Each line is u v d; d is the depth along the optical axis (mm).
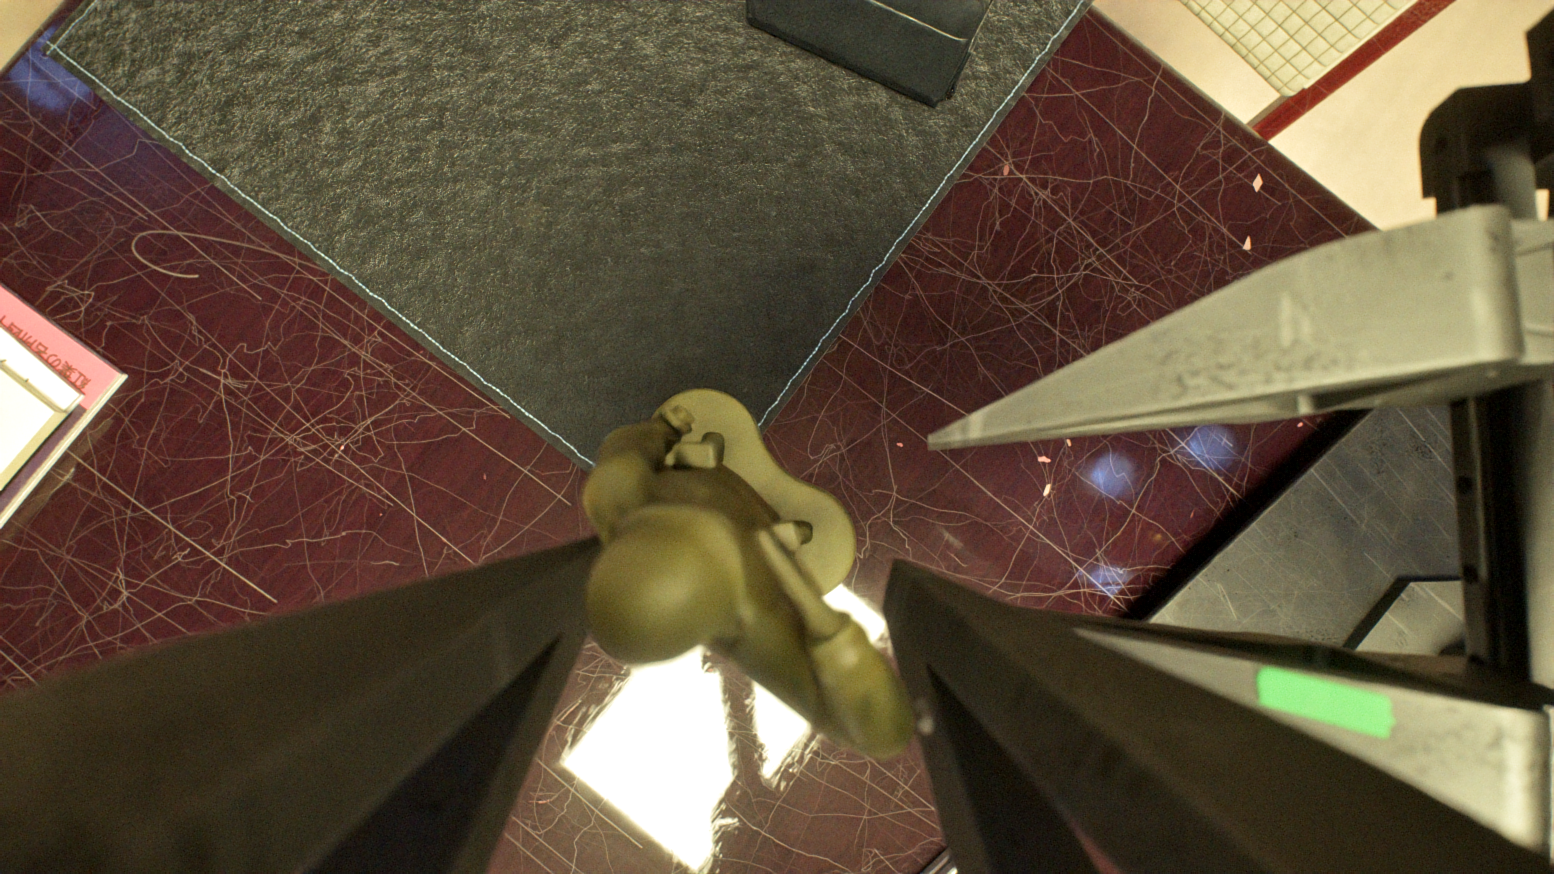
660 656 67
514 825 383
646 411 400
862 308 417
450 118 405
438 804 69
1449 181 115
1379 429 405
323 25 404
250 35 401
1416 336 85
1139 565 417
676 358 404
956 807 77
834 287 413
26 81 395
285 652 51
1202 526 422
